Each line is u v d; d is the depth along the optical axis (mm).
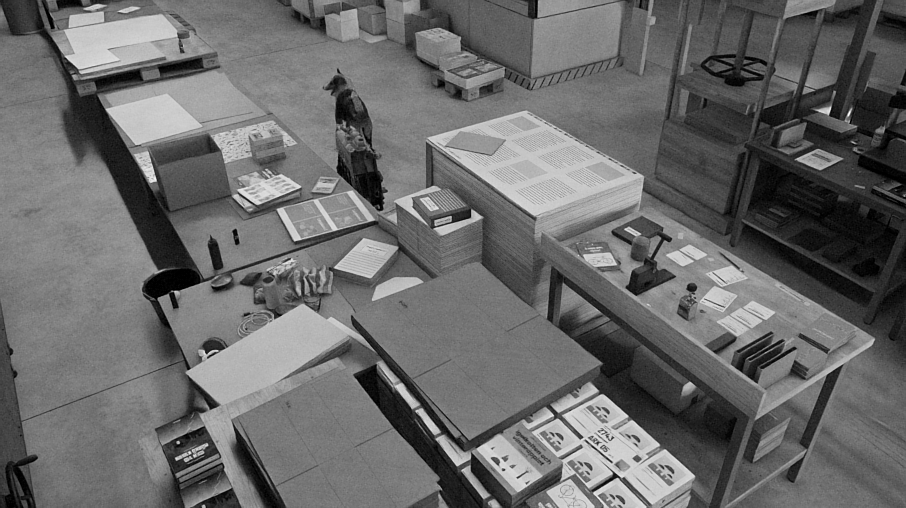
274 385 2779
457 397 2712
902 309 3966
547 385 2757
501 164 3699
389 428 2439
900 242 3863
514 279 3631
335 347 3196
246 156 4925
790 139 4393
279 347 3194
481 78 7023
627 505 2383
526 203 3368
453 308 3156
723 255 3240
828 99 5326
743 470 3049
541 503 2301
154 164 4270
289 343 3215
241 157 4913
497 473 2373
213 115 5509
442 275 3361
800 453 3119
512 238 3517
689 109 5831
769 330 2818
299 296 3618
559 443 2605
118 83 6063
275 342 3222
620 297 2906
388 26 8604
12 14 8973
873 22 4399
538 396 2710
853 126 4527
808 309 2922
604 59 7680
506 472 2376
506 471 2380
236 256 3922
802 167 4194
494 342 2966
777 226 4605
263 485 2391
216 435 2574
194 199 4372
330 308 3534
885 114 4971
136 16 7291
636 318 2861
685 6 4763
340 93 5999
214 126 5346
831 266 4284
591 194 3430
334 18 8586
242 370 3075
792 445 3156
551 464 2401
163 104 5701
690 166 5124
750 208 5082
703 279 3102
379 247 3866
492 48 7652
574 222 3453
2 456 2850
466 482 2496
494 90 7193
